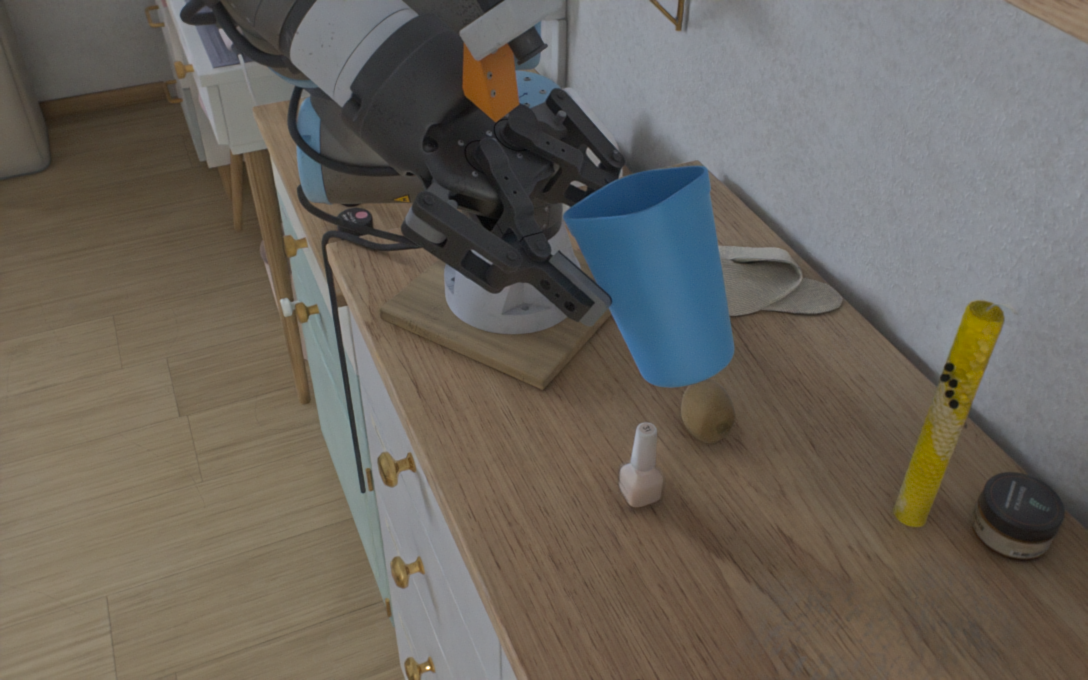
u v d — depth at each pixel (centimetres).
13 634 165.5
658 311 48.8
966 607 70.9
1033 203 76.0
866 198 94.0
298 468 193.7
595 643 68.4
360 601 171.1
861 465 81.0
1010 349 81.9
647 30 125.1
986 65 76.9
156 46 297.0
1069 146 71.7
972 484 79.6
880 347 92.1
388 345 91.5
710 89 114.8
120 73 297.4
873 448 82.5
